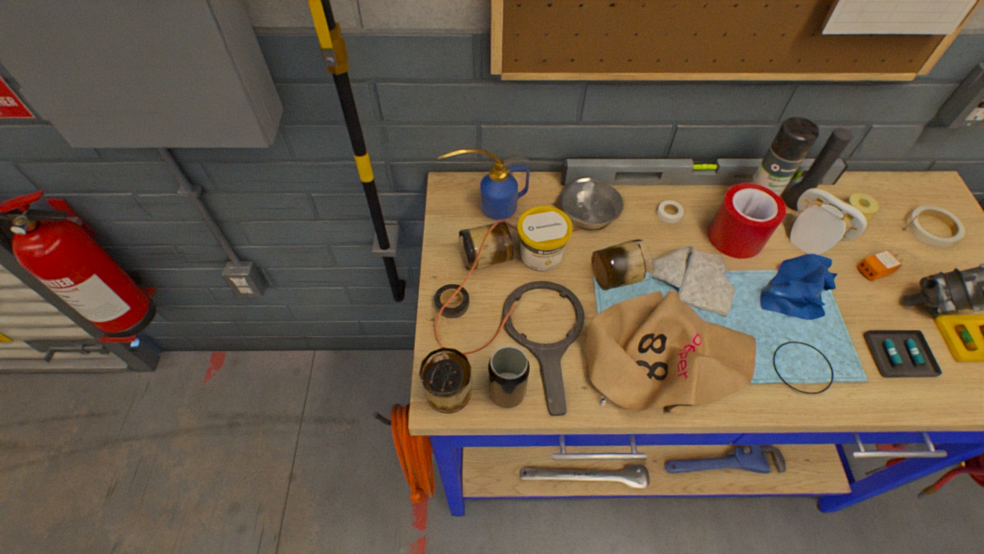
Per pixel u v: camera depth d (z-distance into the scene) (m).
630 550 1.624
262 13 0.929
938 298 0.987
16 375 1.918
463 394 0.879
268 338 1.896
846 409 0.931
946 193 1.214
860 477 1.748
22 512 1.668
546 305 1.042
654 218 1.166
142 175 1.243
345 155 1.200
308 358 1.964
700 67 0.997
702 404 0.934
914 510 1.694
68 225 1.279
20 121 1.116
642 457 0.981
